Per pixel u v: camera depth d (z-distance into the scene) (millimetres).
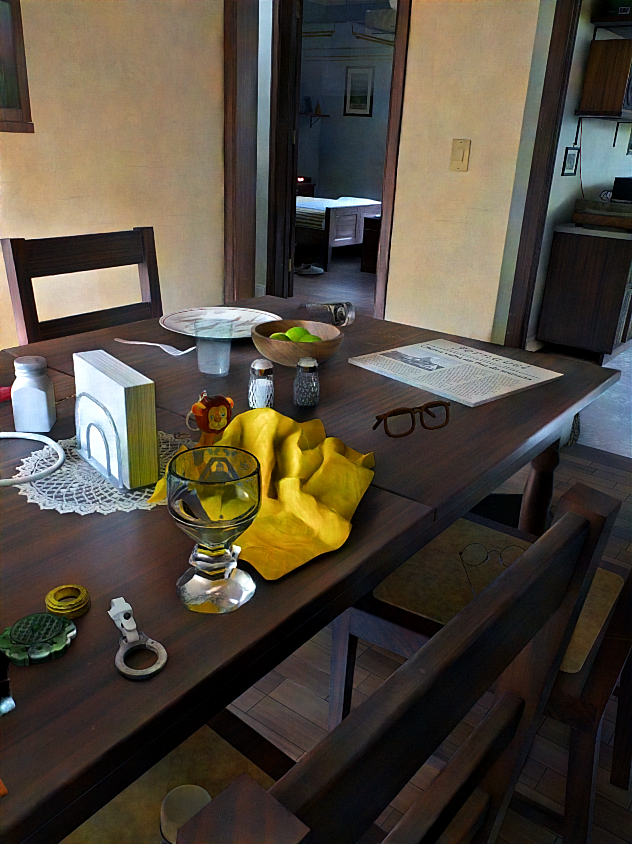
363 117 8658
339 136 8923
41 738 500
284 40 4688
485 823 651
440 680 358
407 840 463
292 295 5449
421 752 384
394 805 1359
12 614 623
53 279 3012
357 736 314
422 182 2999
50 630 596
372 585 884
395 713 329
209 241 3661
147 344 1406
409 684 345
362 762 310
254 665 714
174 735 638
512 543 1374
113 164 3098
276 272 5227
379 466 939
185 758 870
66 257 1610
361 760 308
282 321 1393
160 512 798
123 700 536
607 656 966
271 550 721
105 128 3023
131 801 812
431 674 353
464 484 902
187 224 3515
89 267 1663
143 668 569
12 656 563
